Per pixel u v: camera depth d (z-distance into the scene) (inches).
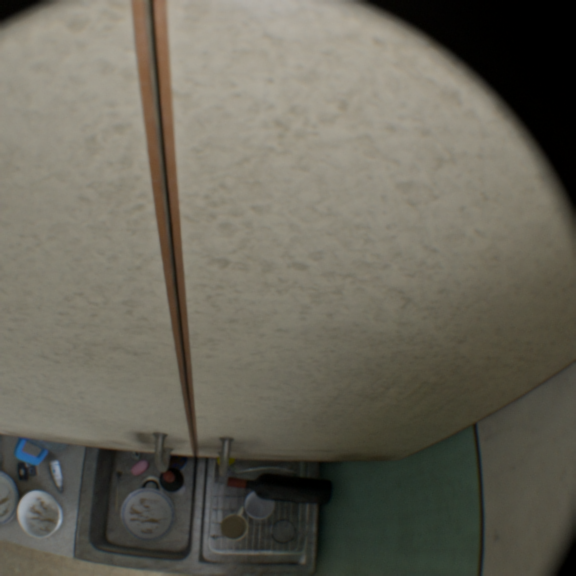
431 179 4.31
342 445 20.14
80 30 2.65
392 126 3.66
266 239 6.27
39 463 45.75
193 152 4.64
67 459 46.08
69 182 5.14
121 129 4.24
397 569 22.42
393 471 26.57
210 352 10.56
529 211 4.05
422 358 9.77
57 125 4.06
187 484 51.10
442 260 5.94
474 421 15.33
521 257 5.14
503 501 12.84
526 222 4.30
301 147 4.35
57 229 6.19
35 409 17.65
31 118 3.87
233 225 6.02
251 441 20.01
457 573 15.07
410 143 3.83
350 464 36.68
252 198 5.40
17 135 4.12
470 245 5.35
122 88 3.59
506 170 3.55
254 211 5.67
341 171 4.63
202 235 6.31
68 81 3.38
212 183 5.18
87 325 9.53
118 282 7.74
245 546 41.83
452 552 16.24
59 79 3.33
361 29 2.39
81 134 4.27
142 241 6.52
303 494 37.58
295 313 8.39
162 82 3.51
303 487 37.76
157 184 5.22
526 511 10.88
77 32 2.67
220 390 13.23
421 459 22.39
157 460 19.53
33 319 9.33
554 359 8.54
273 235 6.15
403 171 4.34
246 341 9.82
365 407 14.00
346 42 2.64
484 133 3.14
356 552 31.00
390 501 26.20
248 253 6.66
